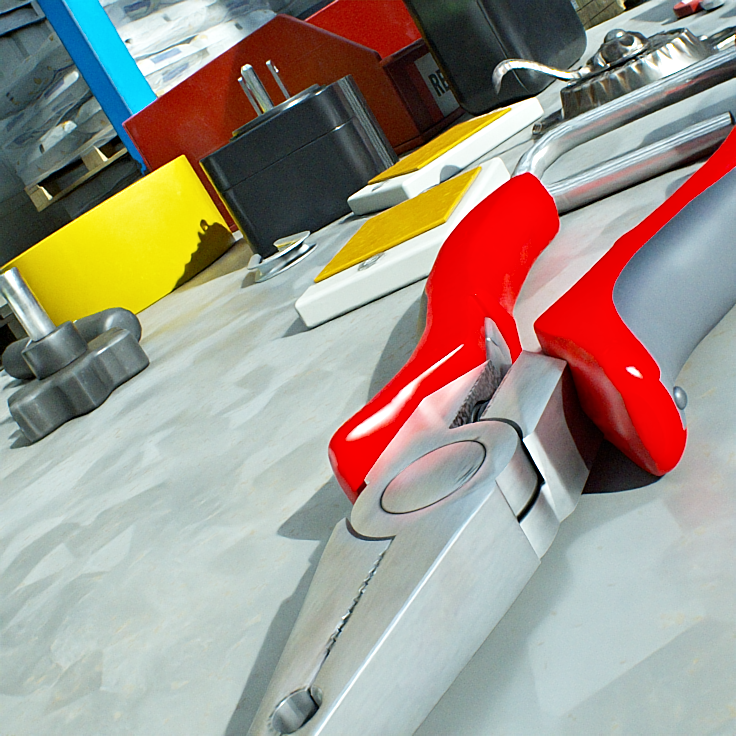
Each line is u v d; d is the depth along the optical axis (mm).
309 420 154
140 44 3961
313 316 207
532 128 286
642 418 81
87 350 278
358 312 201
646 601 71
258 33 424
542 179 223
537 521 80
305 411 159
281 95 437
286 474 138
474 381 99
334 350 184
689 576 71
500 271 142
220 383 210
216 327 276
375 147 354
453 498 78
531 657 73
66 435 253
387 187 295
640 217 157
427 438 92
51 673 117
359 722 63
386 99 408
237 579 114
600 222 167
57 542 168
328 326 204
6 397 405
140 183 408
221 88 454
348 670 65
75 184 4530
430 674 68
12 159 5453
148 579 129
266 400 178
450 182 233
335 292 203
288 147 331
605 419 84
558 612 76
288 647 71
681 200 108
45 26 5798
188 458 171
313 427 150
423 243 193
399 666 66
